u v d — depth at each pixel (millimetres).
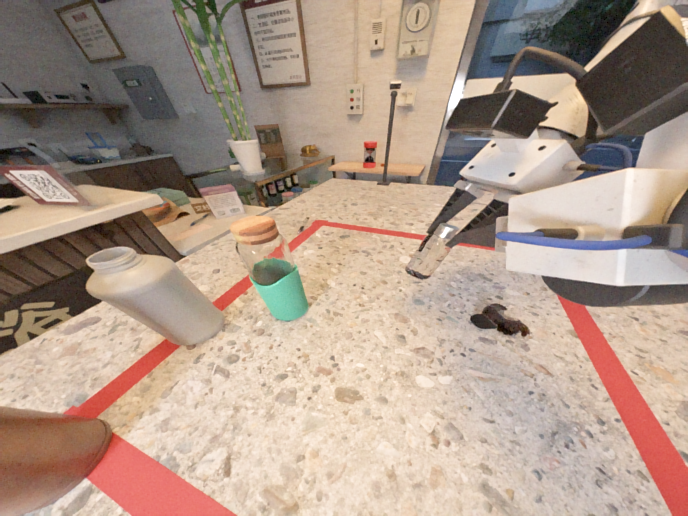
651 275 91
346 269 520
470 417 266
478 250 576
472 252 568
